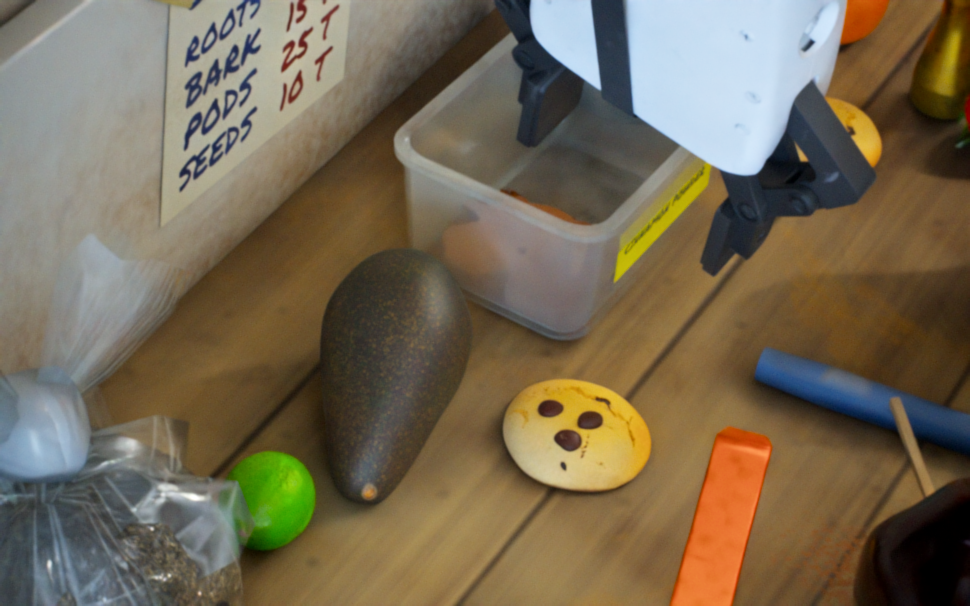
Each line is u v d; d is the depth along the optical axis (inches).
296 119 46.90
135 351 44.44
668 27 32.74
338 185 48.44
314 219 47.61
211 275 46.15
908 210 49.44
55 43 38.28
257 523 40.21
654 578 41.46
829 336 46.39
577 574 41.38
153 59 41.21
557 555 41.66
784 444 44.13
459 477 42.82
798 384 44.65
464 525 41.99
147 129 41.96
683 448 43.83
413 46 50.35
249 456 40.96
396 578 40.95
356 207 47.98
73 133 39.84
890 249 48.47
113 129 40.94
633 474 42.98
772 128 33.36
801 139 33.81
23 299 40.47
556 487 42.80
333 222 47.59
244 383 44.08
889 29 54.15
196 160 43.93
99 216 41.66
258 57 44.48
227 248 46.45
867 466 43.89
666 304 46.66
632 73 34.02
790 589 41.53
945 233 49.00
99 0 38.94
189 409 43.47
